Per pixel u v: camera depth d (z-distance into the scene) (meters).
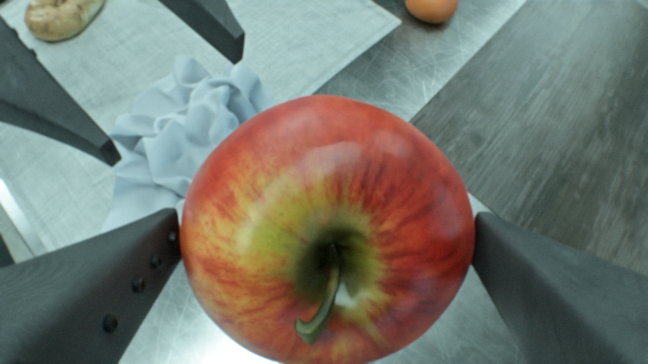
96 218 0.317
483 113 0.376
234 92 0.327
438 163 0.087
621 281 0.060
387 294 0.082
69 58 0.386
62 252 0.069
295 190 0.078
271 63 0.390
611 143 0.371
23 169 0.332
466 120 0.372
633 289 0.057
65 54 0.388
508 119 0.375
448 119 0.371
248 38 0.402
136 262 0.076
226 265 0.078
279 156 0.080
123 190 0.321
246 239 0.077
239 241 0.077
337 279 0.082
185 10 0.116
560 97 0.391
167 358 0.278
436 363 0.285
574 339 0.054
